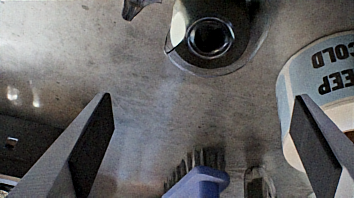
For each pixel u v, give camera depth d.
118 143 0.358
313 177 0.078
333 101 0.181
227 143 0.333
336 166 0.067
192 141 0.337
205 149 0.349
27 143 0.322
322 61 0.200
